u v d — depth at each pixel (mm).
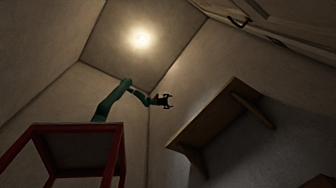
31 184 951
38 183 973
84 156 792
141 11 1960
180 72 1945
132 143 1612
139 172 1407
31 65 1012
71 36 1421
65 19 1110
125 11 1946
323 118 585
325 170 516
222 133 943
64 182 1049
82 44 1961
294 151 609
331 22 373
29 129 644
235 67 1136
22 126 1167
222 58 1330
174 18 2030
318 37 484
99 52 2173
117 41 2118
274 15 590
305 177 548
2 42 661
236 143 833
